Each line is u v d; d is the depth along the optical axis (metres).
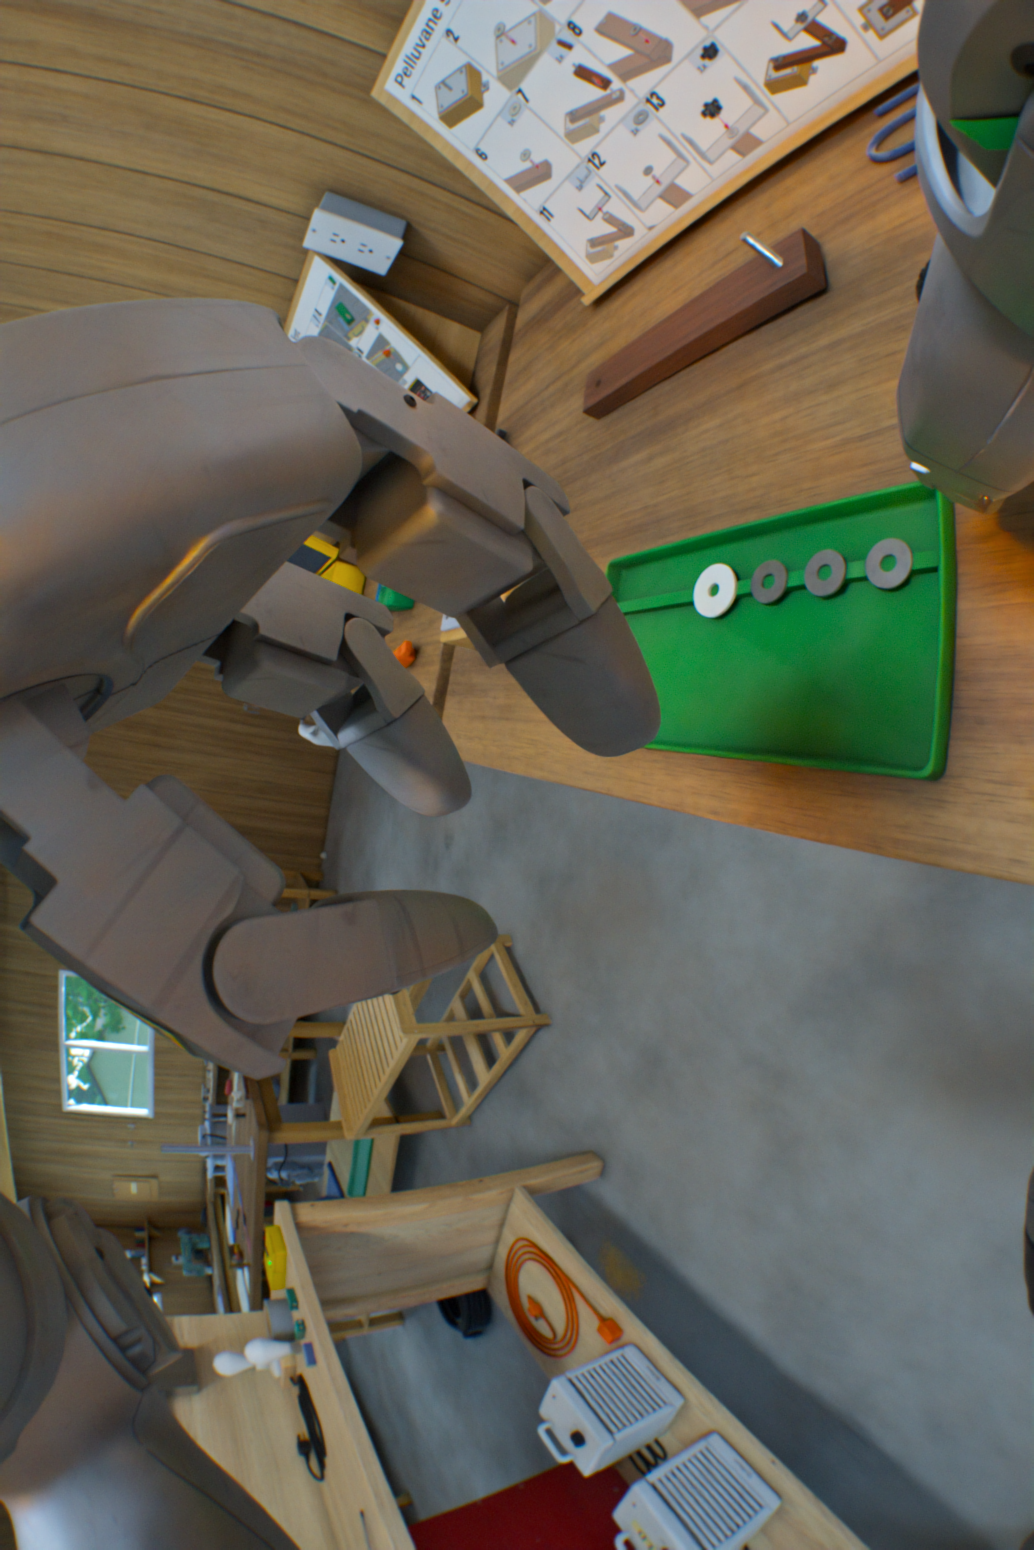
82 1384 0.068
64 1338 0.065
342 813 4.298
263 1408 0.708
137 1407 0.076
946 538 0.197
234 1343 0.862
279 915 0.073
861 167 0.240
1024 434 0.073
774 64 0.235
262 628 0.120
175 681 0.109
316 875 4.490
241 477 0.058
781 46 0.222
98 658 0.061
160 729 4.063
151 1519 0.053
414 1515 1.491
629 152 0.355
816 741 0.257
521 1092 1.769
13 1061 3.441
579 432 0.509
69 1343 0.073
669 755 0.350
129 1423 0.072
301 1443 0.622
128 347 0.050
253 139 0.480
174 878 0.065
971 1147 0.630
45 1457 0.055
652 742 0.360
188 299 0.058
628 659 0.112
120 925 0.058
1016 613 0.178
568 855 1.832
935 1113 0.709
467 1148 1.974
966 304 0.061
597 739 0.119
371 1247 1.081
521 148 0.397
